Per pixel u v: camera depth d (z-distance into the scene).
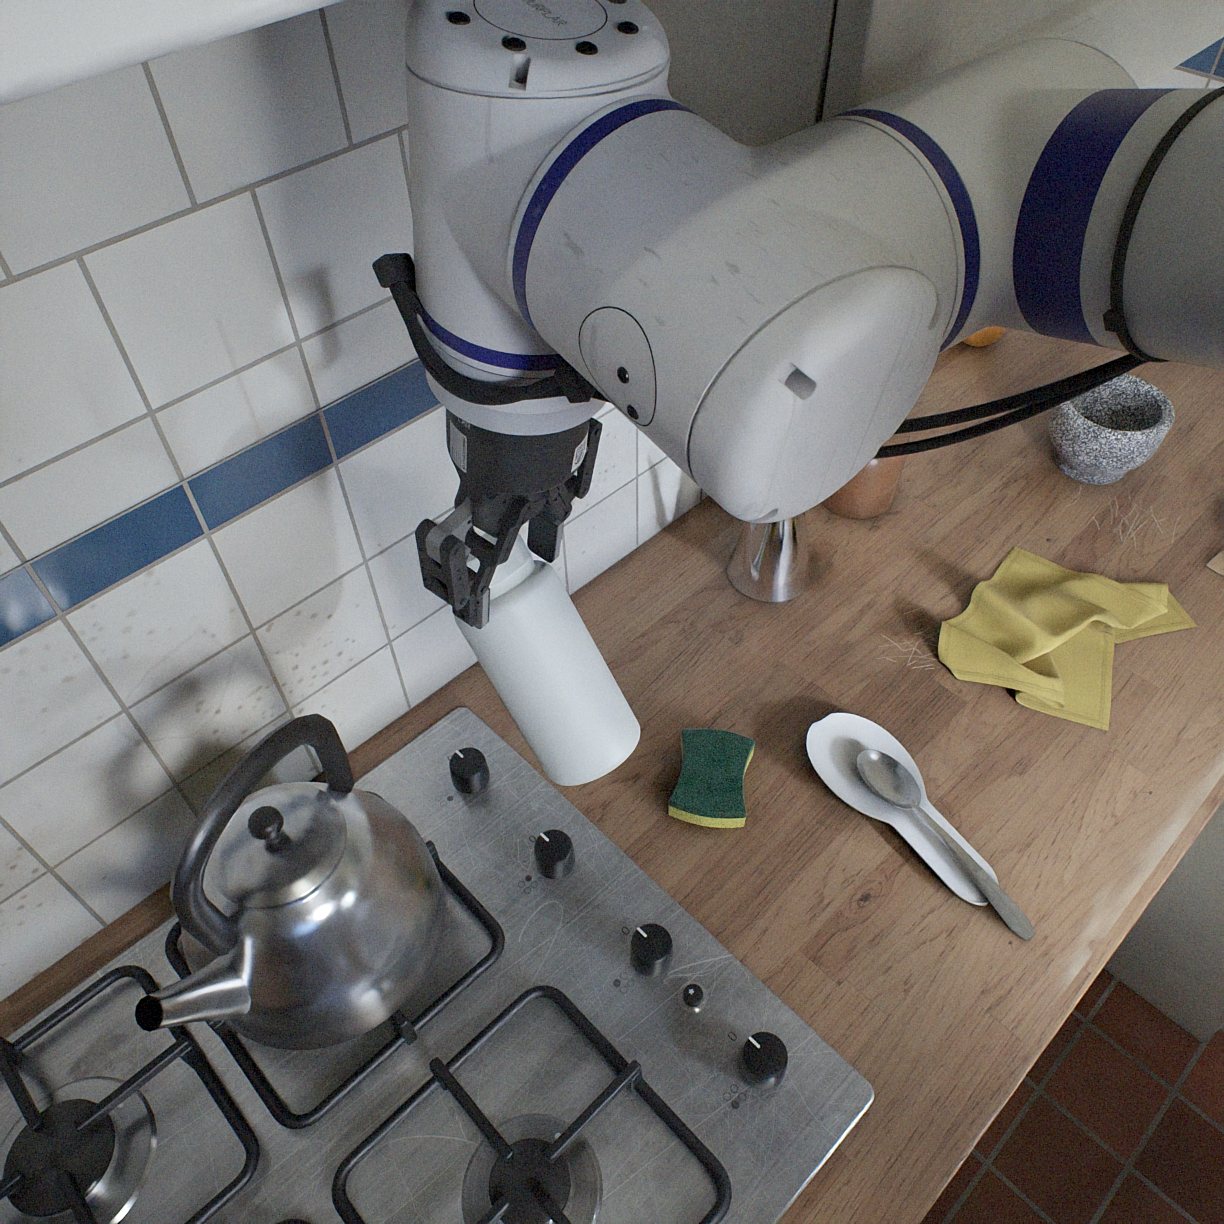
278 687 0.840
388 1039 0.778
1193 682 0.995
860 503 1.137
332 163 0.616
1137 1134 1.542
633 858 0.882
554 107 0.341
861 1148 0.726
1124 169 0.315
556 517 0.613
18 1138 0.715
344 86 0.595
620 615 1.071
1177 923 1.517
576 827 0.897
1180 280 0.307
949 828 0.884
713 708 0.988
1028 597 1.051
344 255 0.658
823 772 0.914
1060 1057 1.619
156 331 0.595
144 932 0.847
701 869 0.874
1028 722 0.968
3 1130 0.741
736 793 0.892
